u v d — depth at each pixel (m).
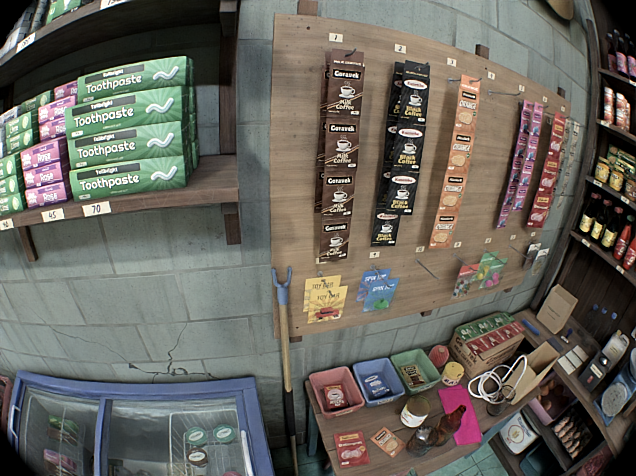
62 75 0.393
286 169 0.633
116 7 0.227
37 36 0.175
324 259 0.674
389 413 0.898
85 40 0.318
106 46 0.407
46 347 0.681
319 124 0.604
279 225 0.693
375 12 0.532
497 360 1.012
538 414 1.014
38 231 0.528
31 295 0.587
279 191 0.653
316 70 0.545
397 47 0.557
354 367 1.012
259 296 0.815
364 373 1.052
